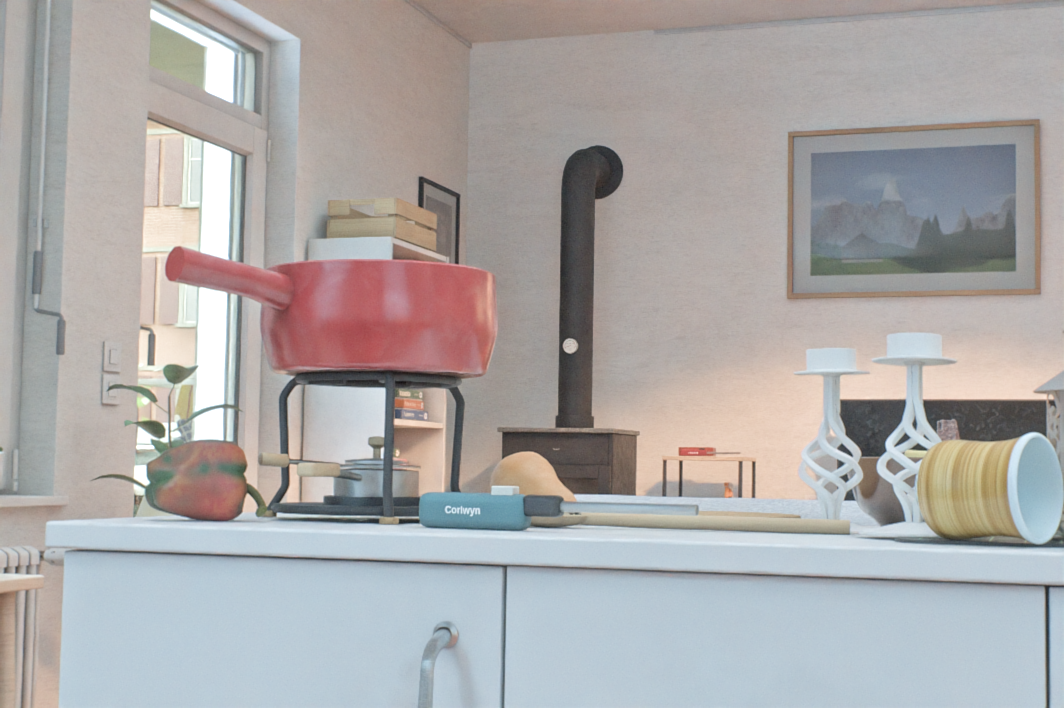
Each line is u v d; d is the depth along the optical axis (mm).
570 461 6587
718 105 7085
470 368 1436
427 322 1390
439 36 7114
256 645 1263
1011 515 1112
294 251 5738
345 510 1381
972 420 6404
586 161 6919
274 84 5815
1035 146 6616
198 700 1276
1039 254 6578
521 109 7380
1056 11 6658
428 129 6980
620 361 7137
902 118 6825
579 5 6845
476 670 1204
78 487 4455
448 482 7178
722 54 7097
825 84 6941
